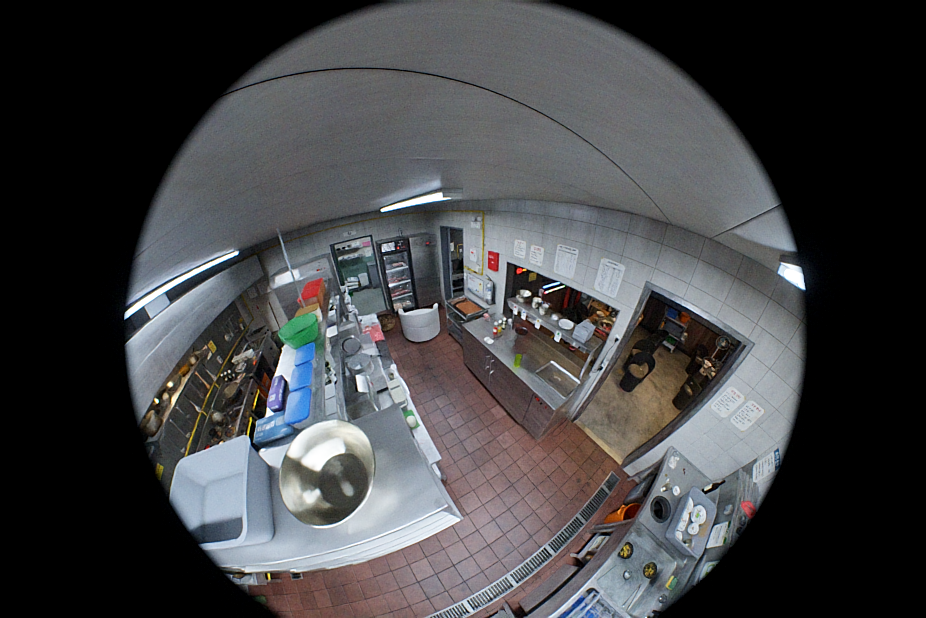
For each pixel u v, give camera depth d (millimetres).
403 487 482
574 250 1664
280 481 334
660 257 997
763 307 375
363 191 669
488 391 2932
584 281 1695
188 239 182
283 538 253
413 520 400
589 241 1491
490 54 52
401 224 4169
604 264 1448
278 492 371
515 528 1389
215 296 1249
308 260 3151
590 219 1390
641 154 152
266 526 240
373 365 1887
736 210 123
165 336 485
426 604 737
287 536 264
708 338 2601
